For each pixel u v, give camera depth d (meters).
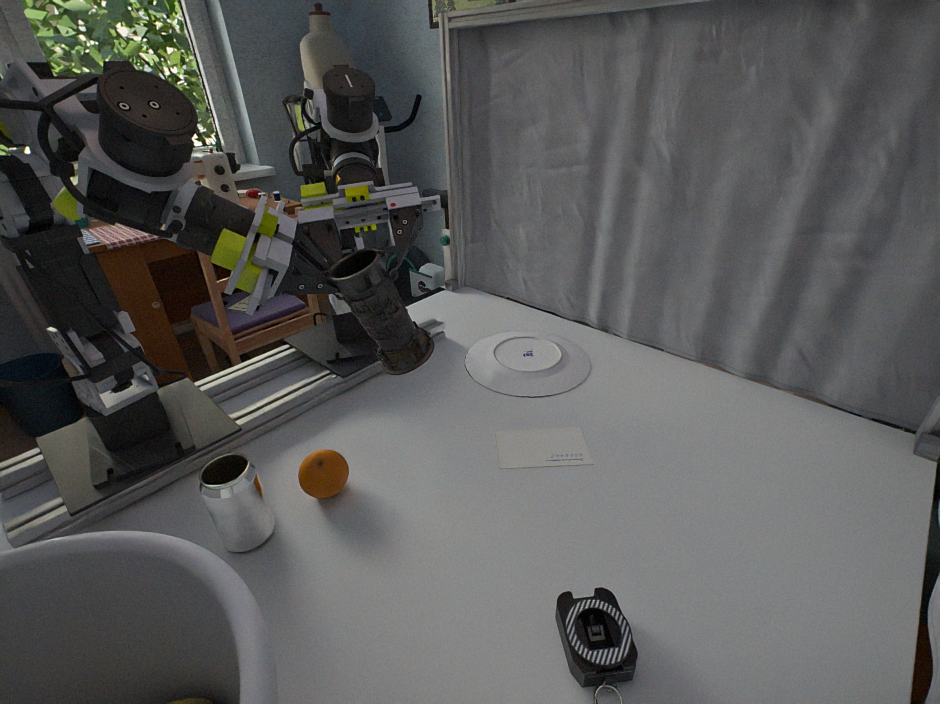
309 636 0.525
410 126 2.577
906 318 0.730
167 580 0.310
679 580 0.569
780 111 0.735
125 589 0.322
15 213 0.546
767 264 0.828
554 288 1.167
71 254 0.604
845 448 0.754
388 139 2.745
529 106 1.021
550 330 1.119
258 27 2.325
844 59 0.666
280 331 1.843
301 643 0.519
